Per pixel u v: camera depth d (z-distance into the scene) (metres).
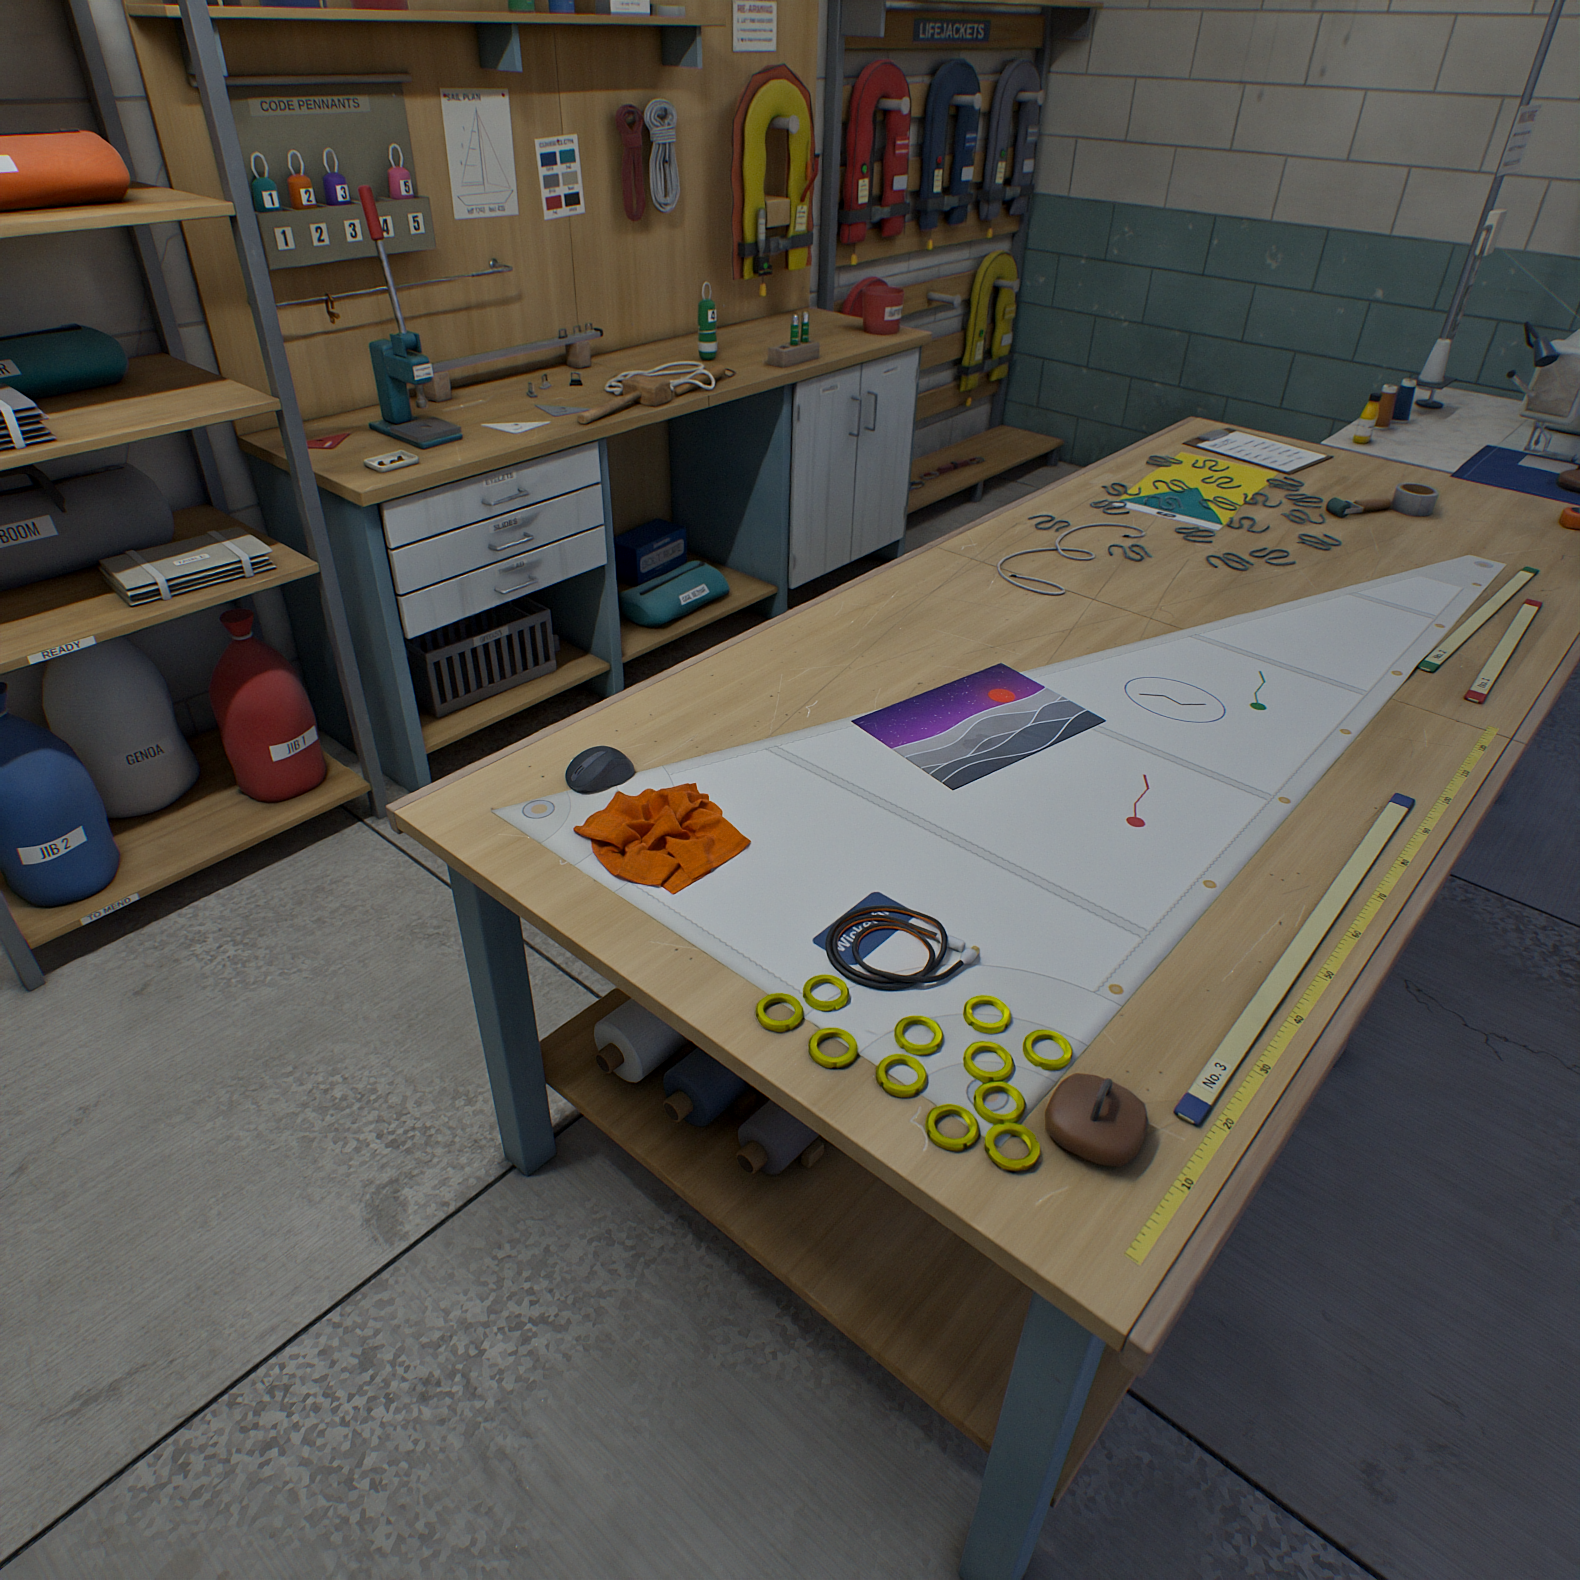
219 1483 1.592
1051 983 1.331
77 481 2.379
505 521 2.799
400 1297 1.827
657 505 3.943
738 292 3.830
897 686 1.916
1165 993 1.322
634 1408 1.689
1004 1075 1.204
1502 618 2.190
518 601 3.523
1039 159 4.841
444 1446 1.639
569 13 2.847
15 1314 1.789
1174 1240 1.053
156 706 2.605
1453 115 3.841
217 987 2.392
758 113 3.442
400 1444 1.640
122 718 2.544
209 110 1.993
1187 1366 1.760
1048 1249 1.043
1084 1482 1.617
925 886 1.475
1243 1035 1.261
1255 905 1.458
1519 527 2.597
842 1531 1.558
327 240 2.643
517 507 2.811
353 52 2.609
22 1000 2.350
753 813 1.602
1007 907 1.443
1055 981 1.334
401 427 2.749
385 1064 2.228
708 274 3.697
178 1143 2.064
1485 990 2.466
